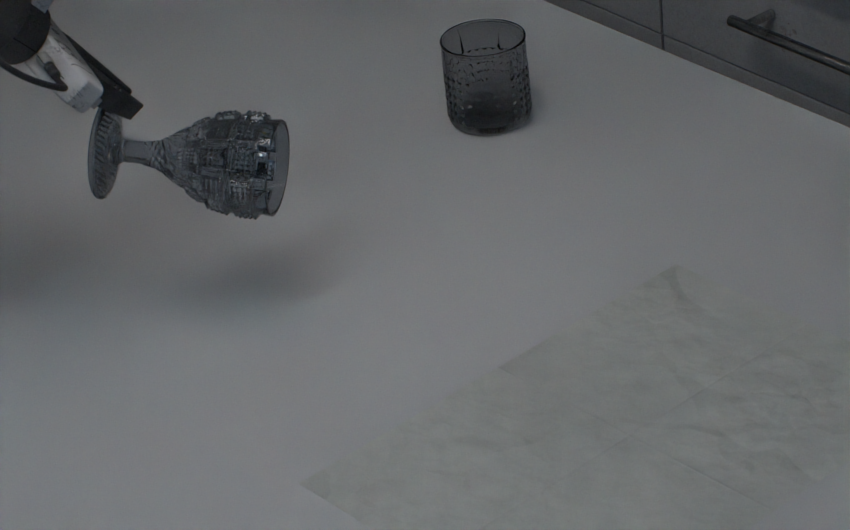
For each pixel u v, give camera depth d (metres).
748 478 1.859
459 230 2.217
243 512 1.884
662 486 1.861
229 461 1.943
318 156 2.363
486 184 2.284
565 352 2.030
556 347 2.037
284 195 2.303
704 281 2.103
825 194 2.209
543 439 1.927
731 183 2.242
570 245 2.176
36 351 2.111
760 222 2.178
